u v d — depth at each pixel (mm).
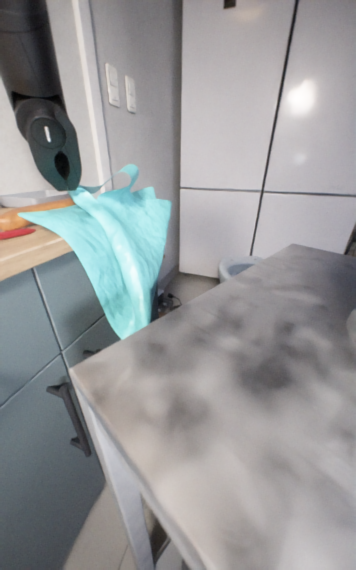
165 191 1563
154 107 1233
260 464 104
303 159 1345
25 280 288
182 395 135
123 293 435
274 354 165
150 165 1305
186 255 1922
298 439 114
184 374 148
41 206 389
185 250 1903
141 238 442
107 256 384
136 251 389
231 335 183
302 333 186
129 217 452
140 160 1197
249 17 1154
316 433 116
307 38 1119
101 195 408
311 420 122
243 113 1343
